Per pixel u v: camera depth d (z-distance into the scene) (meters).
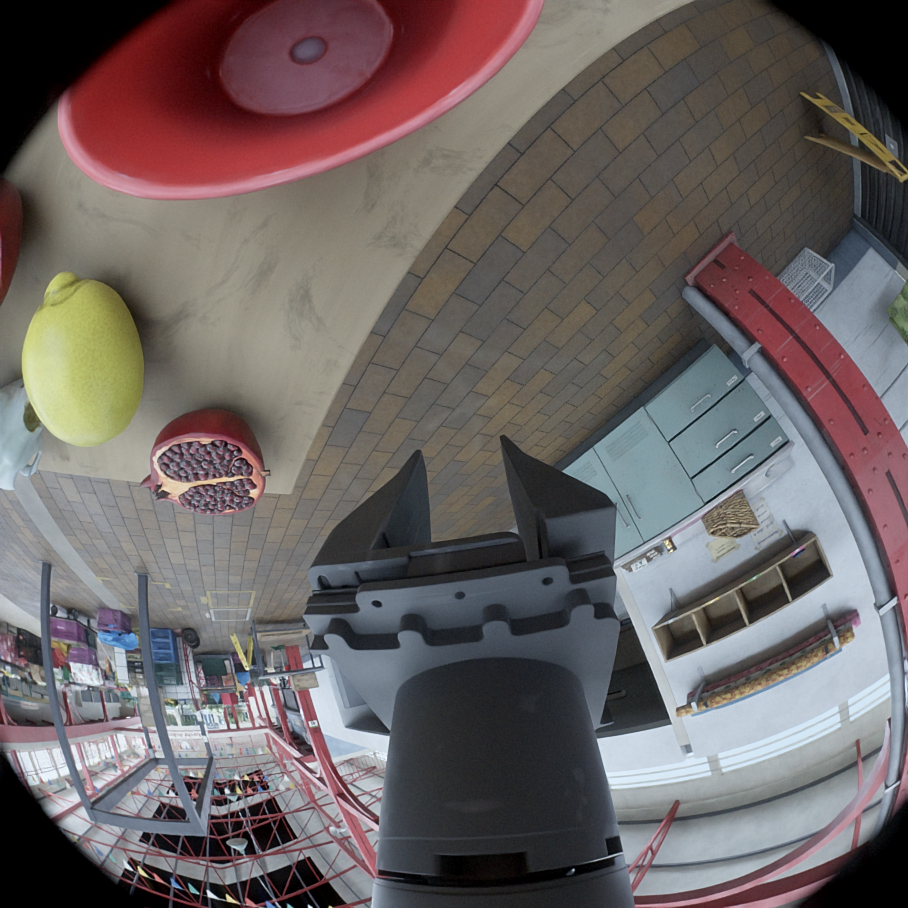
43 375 0.055
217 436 0.158
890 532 0.539
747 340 1.104
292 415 0.229
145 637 1.553
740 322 1.096
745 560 1.815
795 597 1.324
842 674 0.991
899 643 0.384
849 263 1.073
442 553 0.086
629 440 2.022
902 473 0.514
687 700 1.738
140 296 0.107
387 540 0.100
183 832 0.668
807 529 1.489
